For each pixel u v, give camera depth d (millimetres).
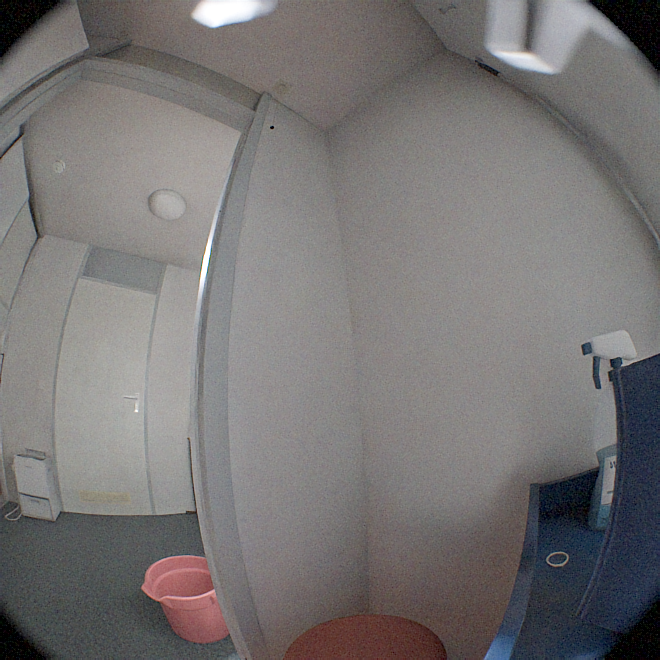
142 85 381
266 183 634
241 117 665
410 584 397
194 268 2274
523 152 361
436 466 463
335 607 381
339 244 811
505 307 413
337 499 513
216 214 542
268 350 503
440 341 518
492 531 321
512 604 66
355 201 802
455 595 303
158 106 696
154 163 1048
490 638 161
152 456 1574
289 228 652
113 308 1618
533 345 360
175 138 934
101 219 1306
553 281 335
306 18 411
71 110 405
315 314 633
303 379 548
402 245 632
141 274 1898
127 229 1518
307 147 886
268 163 667
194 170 1200
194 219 1629
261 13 356
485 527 336
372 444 602
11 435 658
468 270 485
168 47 390
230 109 619
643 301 170
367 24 439
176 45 397
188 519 1449
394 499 516
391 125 715
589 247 267
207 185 1345
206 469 334
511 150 386
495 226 437
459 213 508
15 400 775
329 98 868
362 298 713
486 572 284
